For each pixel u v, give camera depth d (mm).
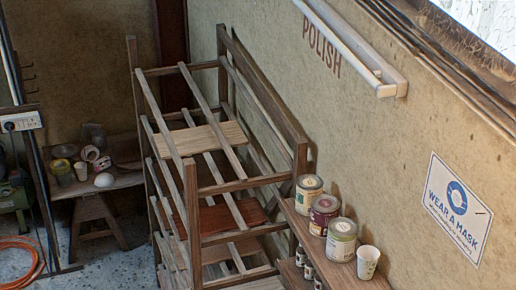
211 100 4513
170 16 4700
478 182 1806
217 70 4196
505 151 1675
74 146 4701
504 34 1756
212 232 3439
